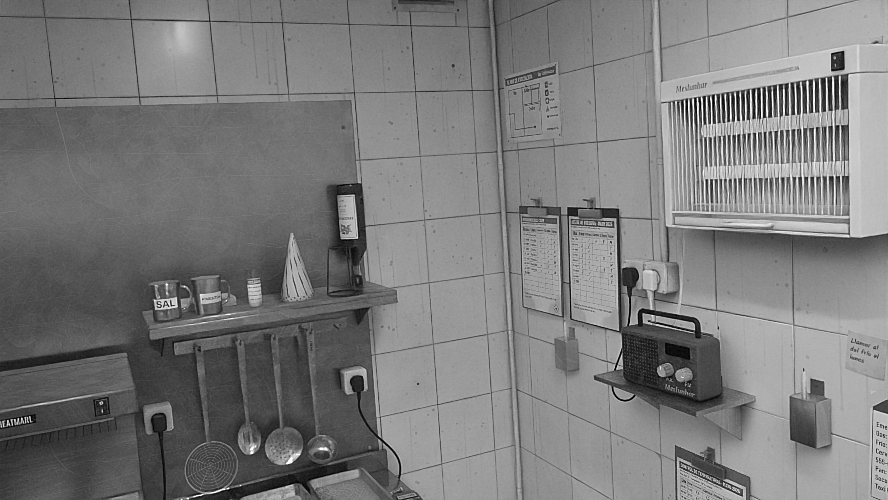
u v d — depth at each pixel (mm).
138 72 1954
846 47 1191
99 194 1931
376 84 2243
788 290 1482
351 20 2197
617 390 2013
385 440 2331
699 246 1686
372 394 2300
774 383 1537
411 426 2367
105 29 1914
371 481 2132
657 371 1619
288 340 2174
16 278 1860
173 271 2022
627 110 1856
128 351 1985
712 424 1708
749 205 1469
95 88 1913
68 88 1886
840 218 1351
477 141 2406
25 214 1860
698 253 1691
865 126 1191
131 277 1977
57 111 1877
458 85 2363
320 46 2161
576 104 2042
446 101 2348
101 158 1927
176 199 2014
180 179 2015
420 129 2316
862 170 1195
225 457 2115
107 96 1926
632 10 1802
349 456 2280
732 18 1535
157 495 2041
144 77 1961
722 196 1604
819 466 1460
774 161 1342
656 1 1706
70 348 1924
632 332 1711
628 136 1863
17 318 1867
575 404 2201
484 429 2486
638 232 1867
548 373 2317
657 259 1816
